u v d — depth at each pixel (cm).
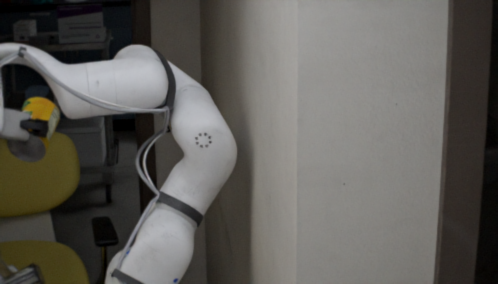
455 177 102.4
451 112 99.9
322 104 99.2
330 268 105.3
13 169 281.4
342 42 97.4
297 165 101.0
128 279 141.1
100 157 475.6
